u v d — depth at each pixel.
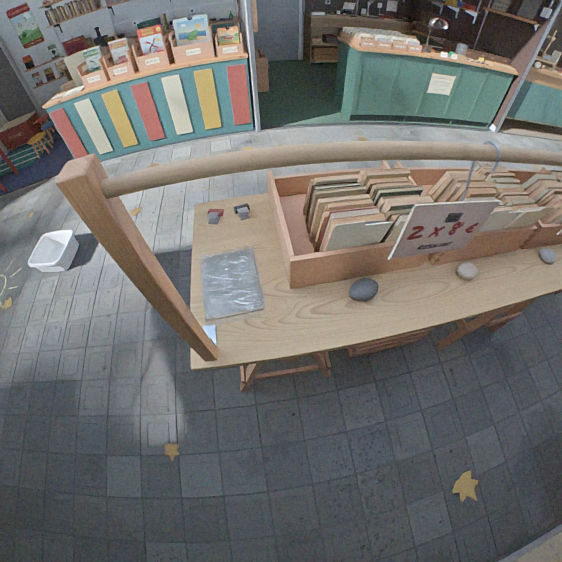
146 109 2.144
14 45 2.756
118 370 1.285
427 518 0.859
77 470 0.993
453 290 0.665
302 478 1.006
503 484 0.880
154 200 2.012
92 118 2.062
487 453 0.972
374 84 2.262
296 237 0.768
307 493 0.969
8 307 1.512
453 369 1.219
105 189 0.197
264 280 0.704
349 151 0.208
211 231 0.806
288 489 0.982
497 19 2.027
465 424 1.063
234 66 1.980
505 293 0.650
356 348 1.184
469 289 0.664
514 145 2.536
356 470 1.009
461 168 0.842
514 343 1.257
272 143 2.386
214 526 0.896
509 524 0.778
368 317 0.636
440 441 1.037
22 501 0.874
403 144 0.210
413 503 0.903
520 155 0.219
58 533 0.820
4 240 1.918
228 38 1.878
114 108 2.049
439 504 0.884
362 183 0.664
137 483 0.984
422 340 1.319
